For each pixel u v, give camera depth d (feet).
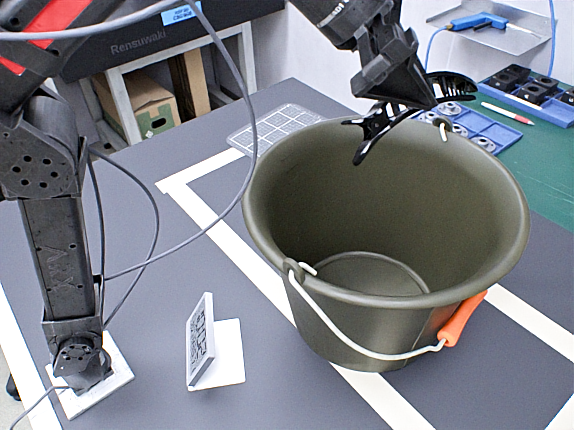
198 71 7.303
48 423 1.937
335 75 6.712
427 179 2.103
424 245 2.274
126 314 2.306
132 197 2.949
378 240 2.445
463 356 2.061
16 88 1.085
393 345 1.769
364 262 2.452
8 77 1.063
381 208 2.321
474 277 1.450
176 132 3.464
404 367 2.037
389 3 1.123
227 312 2.288
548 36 4.103
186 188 2.988
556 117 3.673
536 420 1.846
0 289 2.469
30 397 2.023
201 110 7.764
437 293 1.386
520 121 3.743
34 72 1.073
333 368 2.049
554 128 3.661
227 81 9.522
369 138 1.372
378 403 1.926
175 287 2.414
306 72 7.234
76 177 1.277
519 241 1.513
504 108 3.901
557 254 2.456
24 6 0.978
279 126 3.443
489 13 4.444
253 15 6.513
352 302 1.385
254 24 7.766
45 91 1.296
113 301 2.367
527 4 4.135
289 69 7.563
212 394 1.988
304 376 2.028
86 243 1.578
